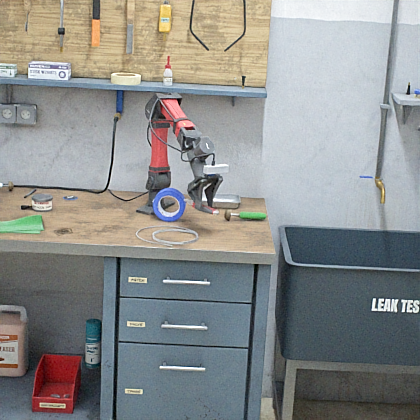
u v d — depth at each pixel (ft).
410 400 13.697
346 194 12.832
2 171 12.714
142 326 10.991
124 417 11.318
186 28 12.042
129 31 11.870
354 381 13.607
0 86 12.396
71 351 13.449
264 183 12.782
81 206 11.962
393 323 11.519
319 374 13.572
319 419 13.126
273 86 12.418
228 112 12.510
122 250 10.605
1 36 12.055
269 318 13.327
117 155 12.662
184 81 12.229
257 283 10.841
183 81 12.229
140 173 12.733
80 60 12.146
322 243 12.844
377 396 13.676
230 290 10.875
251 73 12.205
